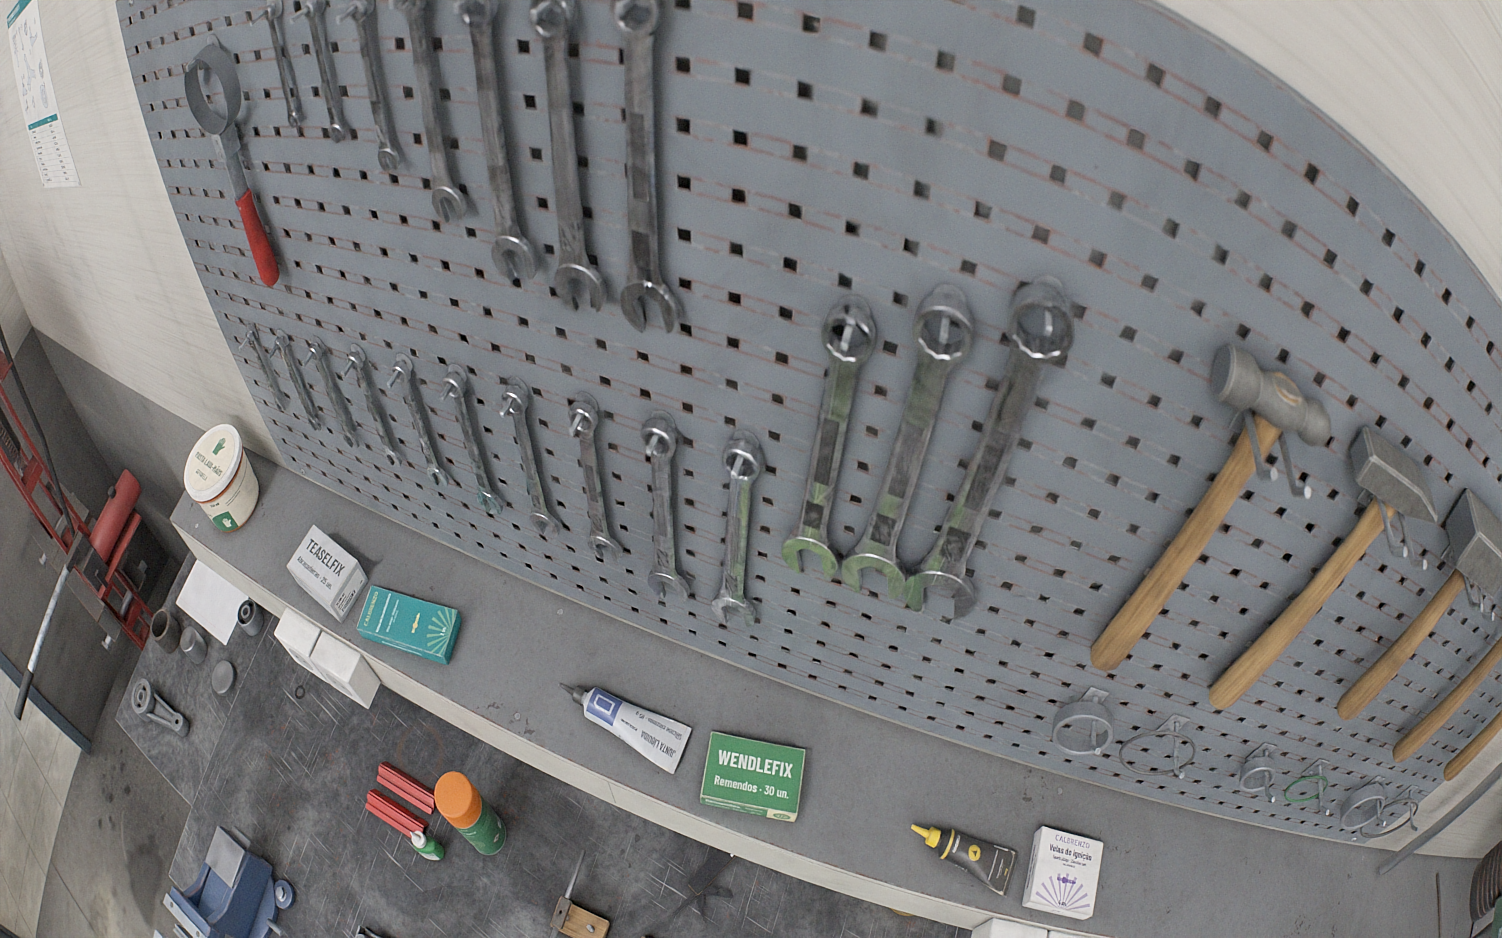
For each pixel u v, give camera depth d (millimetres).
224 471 972
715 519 720
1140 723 712
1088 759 803
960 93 358
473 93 460
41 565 1608
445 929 1056
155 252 793
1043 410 489
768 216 464
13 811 1644
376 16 426
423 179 560
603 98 437
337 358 763
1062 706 740
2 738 1795
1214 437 437
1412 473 334
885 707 871
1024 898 809
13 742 1808
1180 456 462
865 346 491
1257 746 664
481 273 620
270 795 1132
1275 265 332
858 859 847
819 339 522
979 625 690
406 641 941
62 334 1265
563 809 1177
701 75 405
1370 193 260
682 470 684
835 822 871
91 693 1928
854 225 469
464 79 453
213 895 921
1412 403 321
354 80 474
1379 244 275
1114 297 404
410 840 1126
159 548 2300
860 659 810
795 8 356
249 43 463
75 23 479
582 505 788
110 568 1271
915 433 527
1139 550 541
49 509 1630
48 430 1574
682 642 931
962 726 880
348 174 551
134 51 487
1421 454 338
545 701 937
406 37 436
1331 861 780
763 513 687
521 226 538
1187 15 279
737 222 475
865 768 906
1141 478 491
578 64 423
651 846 1154
